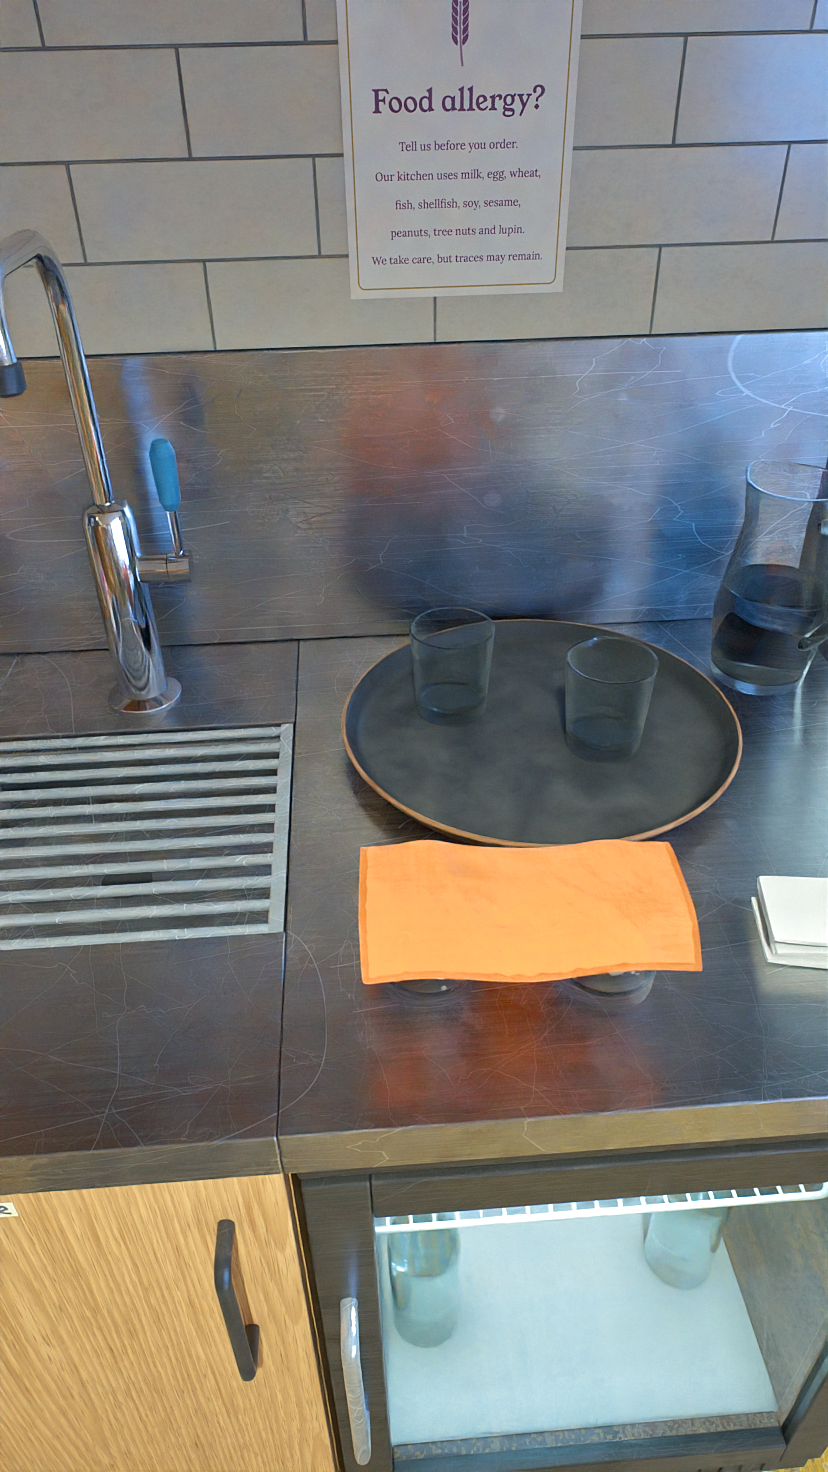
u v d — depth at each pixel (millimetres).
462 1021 633
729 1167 679
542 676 966
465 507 968
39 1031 632
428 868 618
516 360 888
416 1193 670
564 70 765
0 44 731
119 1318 738
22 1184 576
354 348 872
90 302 840
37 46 734
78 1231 660
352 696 912
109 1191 634
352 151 788
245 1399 841
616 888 601
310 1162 584
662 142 800
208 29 735
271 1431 886
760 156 811
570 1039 620
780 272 866
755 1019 630
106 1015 642
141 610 883
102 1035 629
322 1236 695
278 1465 935
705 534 1004
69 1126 576
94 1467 906
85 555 969
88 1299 717
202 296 844
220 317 855
